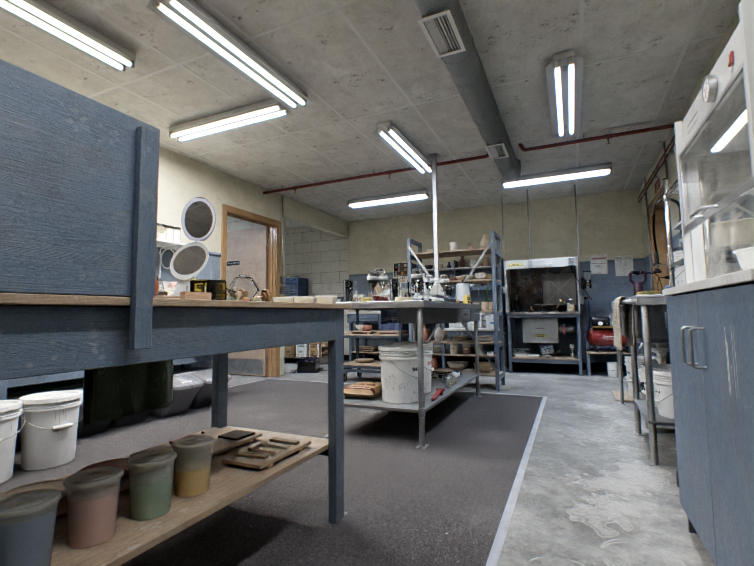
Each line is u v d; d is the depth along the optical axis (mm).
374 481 2068
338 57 2771
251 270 5831
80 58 2748
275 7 2314
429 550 1460
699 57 2819
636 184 5633
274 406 3797
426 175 5161
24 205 724
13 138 714
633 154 4552
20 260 715
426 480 2072
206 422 3255
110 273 854
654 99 3372
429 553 1442
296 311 1475
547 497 1864
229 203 5006
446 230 6920
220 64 2832
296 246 8157
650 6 2341
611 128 3893
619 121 3755
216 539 1549
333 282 7754
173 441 1644
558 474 2127
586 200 6076
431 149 4344
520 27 2500
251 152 4362
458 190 5809
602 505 1781
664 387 2334
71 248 789
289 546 1496
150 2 2183
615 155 4574
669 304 1596
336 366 1705
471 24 2469
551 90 3092
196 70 2898
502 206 6003
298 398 4147
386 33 2539
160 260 4101
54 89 775
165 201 4209
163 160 4209
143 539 984
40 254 742
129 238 894
